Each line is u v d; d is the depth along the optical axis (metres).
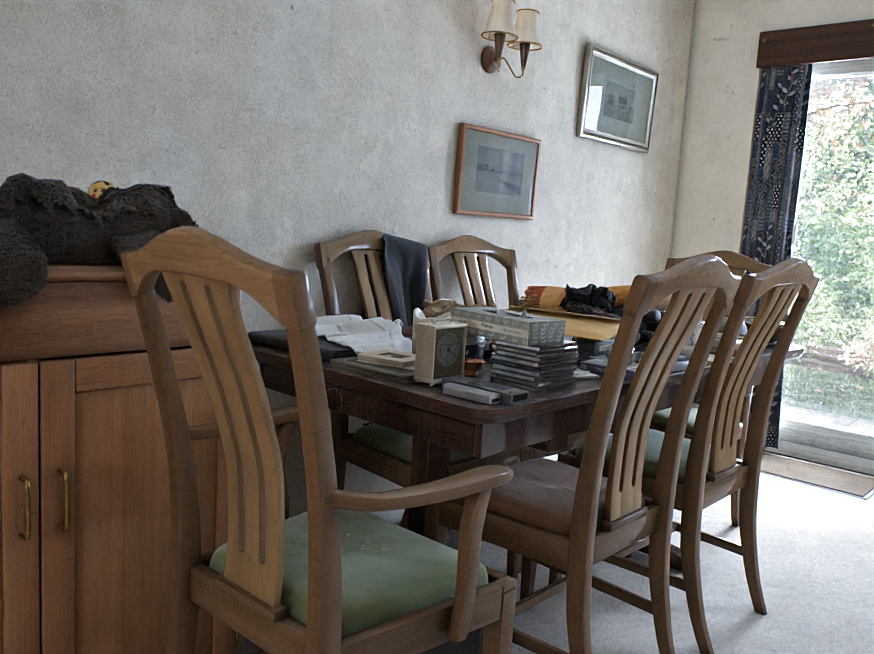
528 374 1.582
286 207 2.255
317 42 2.262
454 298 2.893
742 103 3.960
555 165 3.286
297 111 2.240
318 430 1.058
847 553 2.771
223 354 1.170
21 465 1.279
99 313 1.366
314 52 2.258
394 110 2.532
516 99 3.020
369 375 1.635
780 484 3.533
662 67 3.899
